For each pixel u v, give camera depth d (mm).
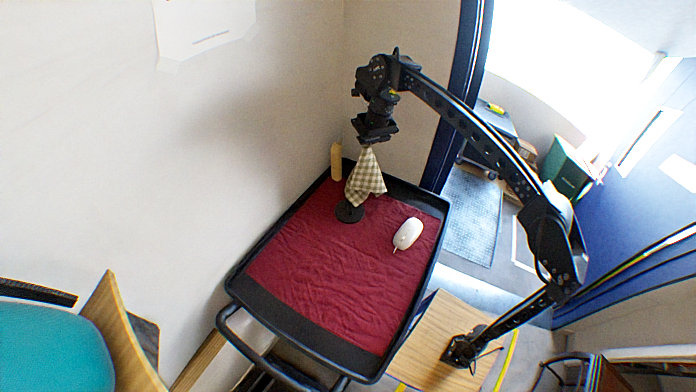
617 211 490
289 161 610
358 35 517
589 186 1061
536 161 1974
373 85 379
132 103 151
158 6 90
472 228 1612
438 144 644
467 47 384
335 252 594
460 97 499
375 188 645
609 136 842
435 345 497
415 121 639
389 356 381
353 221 655
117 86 109
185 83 233
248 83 360
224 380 607
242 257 565
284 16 326
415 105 601
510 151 185
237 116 377
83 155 89
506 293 1219
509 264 1396
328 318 465
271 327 419
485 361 418
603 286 457
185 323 376
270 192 586
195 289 408
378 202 721
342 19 487
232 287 497
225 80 307
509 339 946
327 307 485
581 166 1066
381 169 858
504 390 634
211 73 270
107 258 153
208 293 458
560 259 142
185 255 361
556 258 148
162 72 178
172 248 322
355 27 499
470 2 274
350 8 452
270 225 645
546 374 561
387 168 838
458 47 399
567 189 1336
